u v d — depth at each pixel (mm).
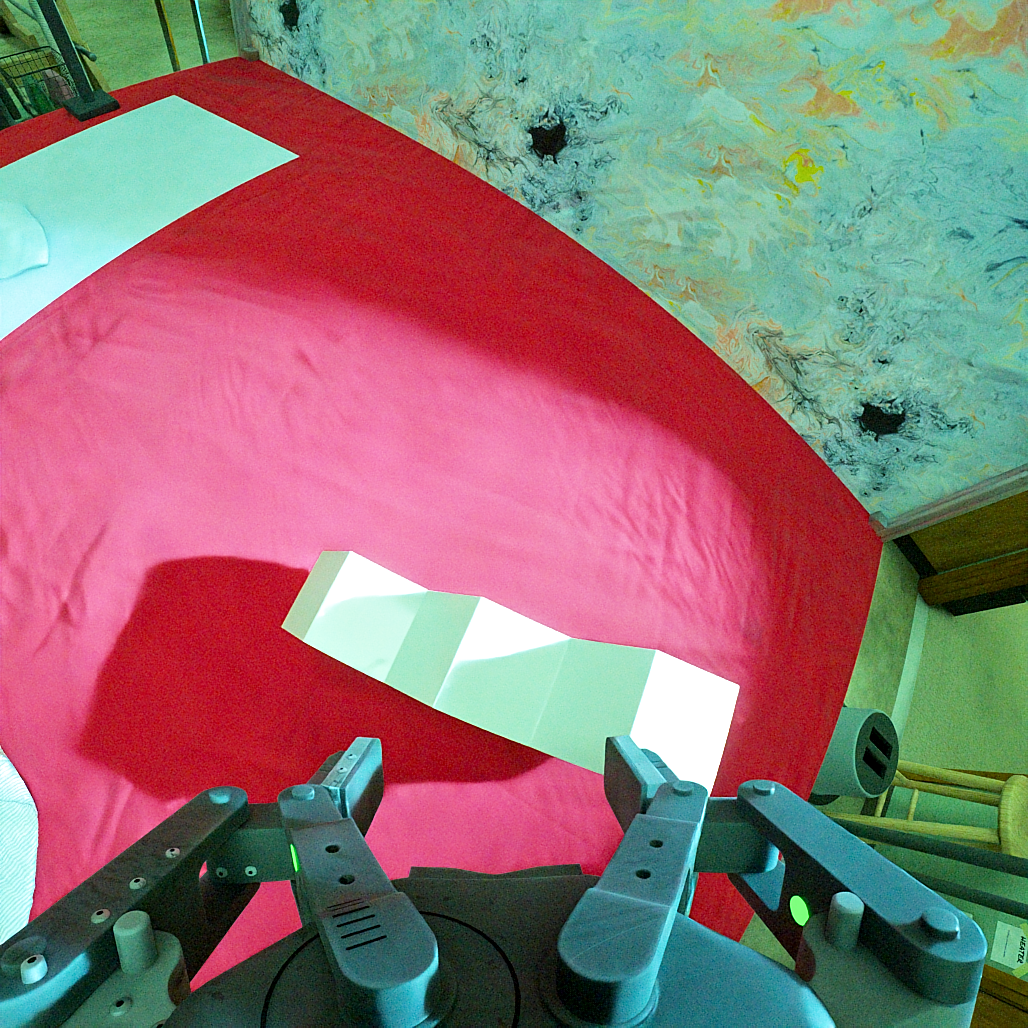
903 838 497
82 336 288
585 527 365
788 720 360
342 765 104
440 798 266
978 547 1437
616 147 379
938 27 169
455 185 479
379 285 391
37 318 278
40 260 287
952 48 173
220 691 248
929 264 279
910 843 483
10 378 256
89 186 336
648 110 332
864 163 260
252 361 329
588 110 362
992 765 1541
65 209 319
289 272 369
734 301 434
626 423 415
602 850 280
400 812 255
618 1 266
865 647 1485
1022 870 336
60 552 237
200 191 374
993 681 1741
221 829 68
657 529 384
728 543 404
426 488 337
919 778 1123
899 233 279
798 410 475
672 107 318
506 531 344
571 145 403
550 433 386
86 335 289
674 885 52
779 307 405
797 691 373
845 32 202
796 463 476
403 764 268
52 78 1068
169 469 282
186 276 336
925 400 359
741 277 409
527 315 427
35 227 282
